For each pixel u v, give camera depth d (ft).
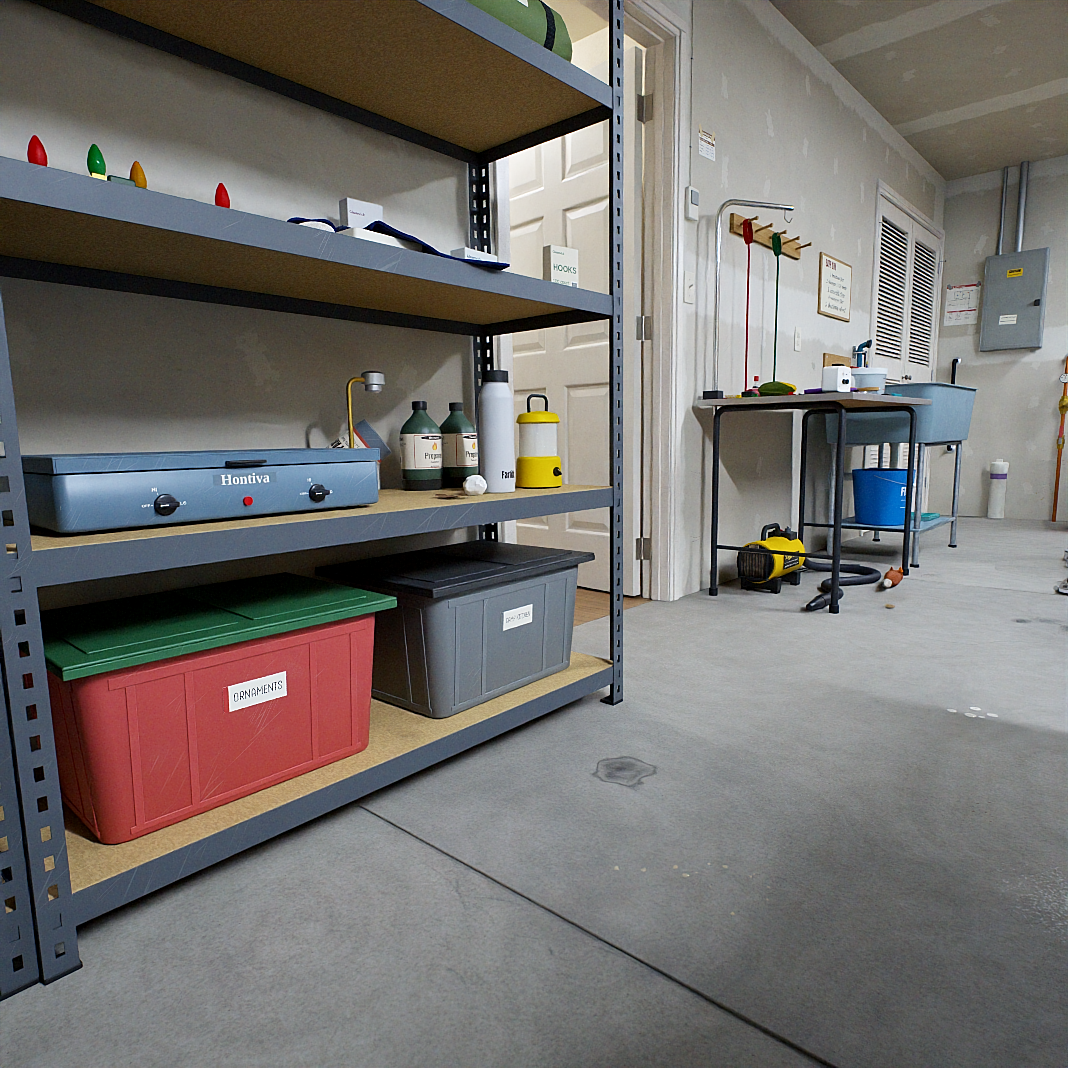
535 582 5.171
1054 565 11.309
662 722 5.407
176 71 4.427
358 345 5.545
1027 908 3.256
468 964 2.963
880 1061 2.480
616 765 4.717
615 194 5.222
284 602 4.010
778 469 11.535
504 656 5.038
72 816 3.550
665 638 7.625
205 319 4.675
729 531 10.441
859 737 5.089
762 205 9.163
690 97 8.722
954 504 13.084
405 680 4.799
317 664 3.892
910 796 4.261
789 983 2.834
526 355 10.412
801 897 3.354
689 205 8.790
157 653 3.210
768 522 11.419
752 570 9.593
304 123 5.071
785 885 3.444
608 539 9.659
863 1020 2.652
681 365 8.988
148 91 4.321
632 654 7.089
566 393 9.954
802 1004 2.730
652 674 6.490
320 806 3.790
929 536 14.586
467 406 6.437
